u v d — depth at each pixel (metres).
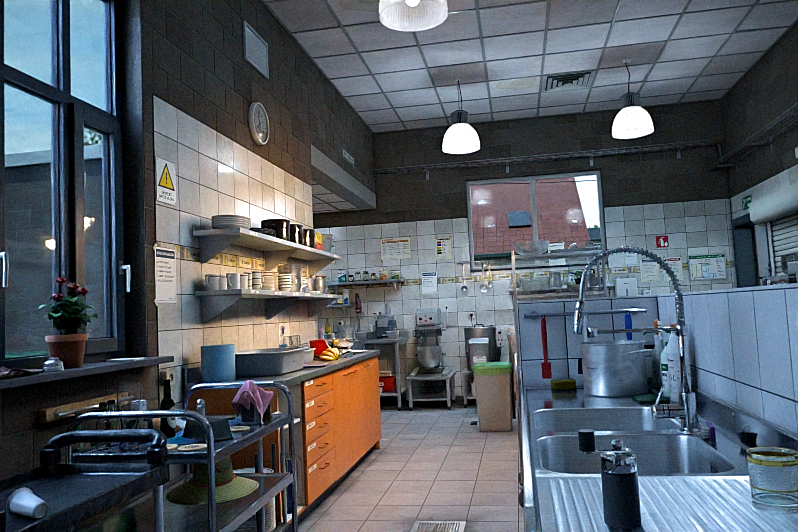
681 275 8.296
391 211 9.042
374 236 9.050
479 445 5.854
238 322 4.398
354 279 9.061
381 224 9.043
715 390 2.015
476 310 8.732
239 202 4.534
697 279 8.248
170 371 3.429
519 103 8.146
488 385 6.470
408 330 8.878
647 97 8.139
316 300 5.874
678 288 1.778
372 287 9.008
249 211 4.701
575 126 8.666
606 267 8.470
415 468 5.114
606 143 8.580
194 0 4.059
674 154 8.419
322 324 9.100
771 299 1.523
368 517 3.943
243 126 4.686
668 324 2.591
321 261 5.890
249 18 4.921
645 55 6.753
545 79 7.323
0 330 2.499
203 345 3.896
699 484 1.245
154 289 3.406
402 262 8.955
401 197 9.026
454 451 5.657
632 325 2.782
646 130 6.870
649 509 1.117
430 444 6.002
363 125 8.606
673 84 7.708
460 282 8.797
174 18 3.788
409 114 8.380
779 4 5.715
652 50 6.625
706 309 2.054
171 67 3.721
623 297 2.796
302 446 3.870
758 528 0.994
